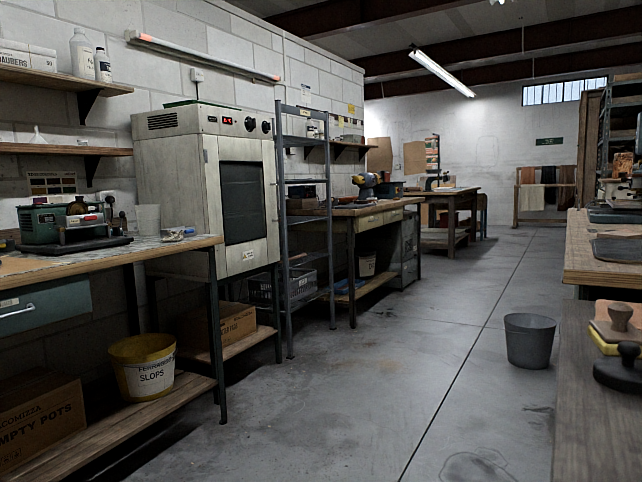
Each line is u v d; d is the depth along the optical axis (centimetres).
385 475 156.7
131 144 216.9
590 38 546.8
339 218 302.7
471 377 229.3
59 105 185.8
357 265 368.5
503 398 206.8
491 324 308.1
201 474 160.9
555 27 563.7
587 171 474.3
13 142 171.0
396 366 246.0
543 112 813.4
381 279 370.9
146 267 222.5
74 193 192.7
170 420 198.6
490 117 860.7
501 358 251.3
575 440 44.8
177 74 240.1
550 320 243.4
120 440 151.5
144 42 216.6
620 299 93.8
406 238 407.8
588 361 63.0
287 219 287.4
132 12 214.3
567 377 58.4
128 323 219.9
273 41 314.8
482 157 879.1
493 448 169.7
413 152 948.2
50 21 181.1
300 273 360.4
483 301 363.9
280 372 243.9
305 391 220.9
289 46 332.7
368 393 216.5
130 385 173.4
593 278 93.9
